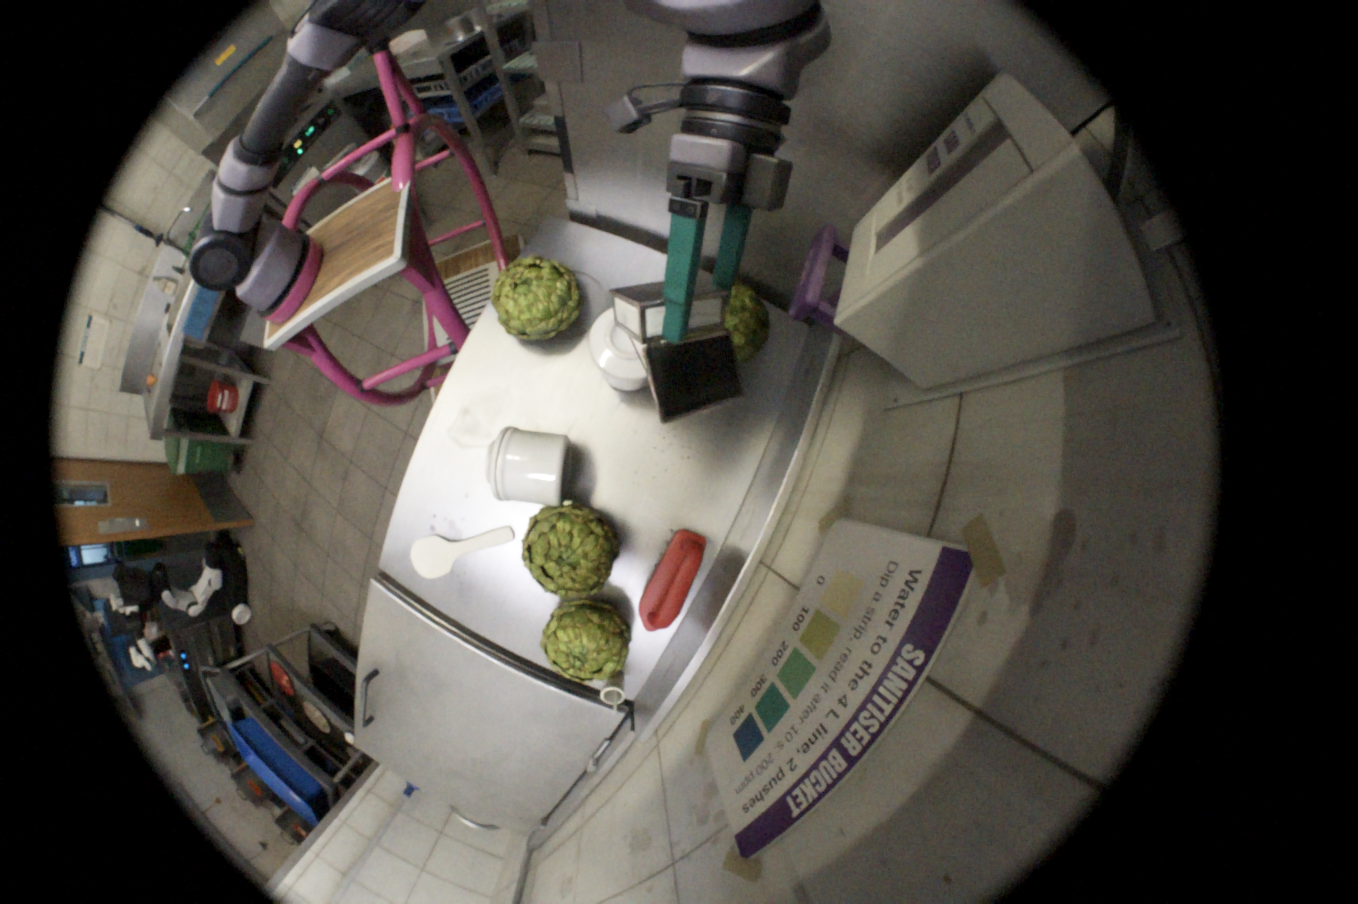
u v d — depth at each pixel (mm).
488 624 455
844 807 87
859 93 132
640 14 87
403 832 365
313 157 764
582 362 487
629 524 474
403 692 419
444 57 566
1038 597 66
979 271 92
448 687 426
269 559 1230
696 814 179
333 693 1002
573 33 155
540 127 1186
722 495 481
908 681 117
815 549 290
